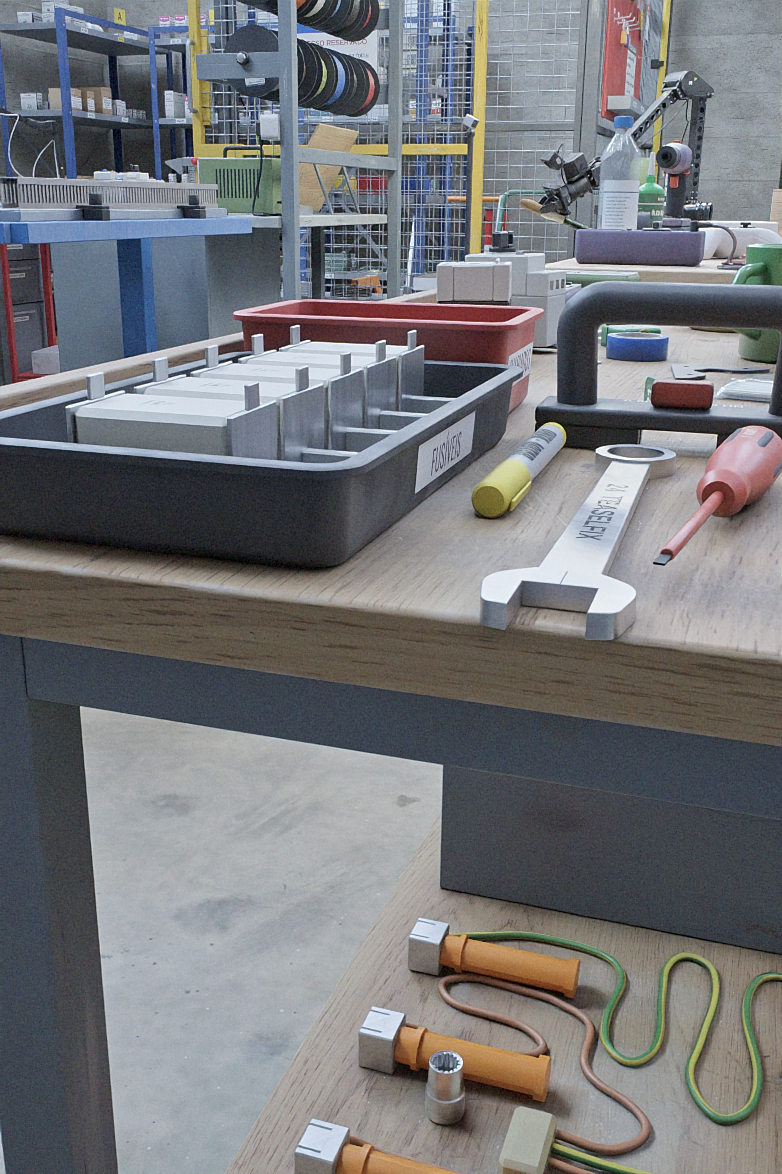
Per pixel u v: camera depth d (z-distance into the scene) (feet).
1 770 1.596
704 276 5.070
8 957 1.701
